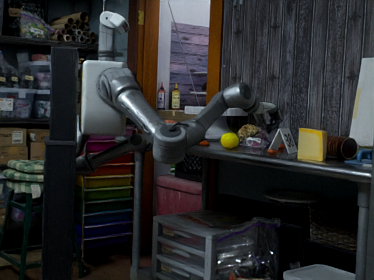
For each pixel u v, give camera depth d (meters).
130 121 3.658
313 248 2.349
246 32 2.980
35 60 3.769
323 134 1.936
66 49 2.102
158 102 3.941
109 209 3.574
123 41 3.968
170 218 2.712
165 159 1.726
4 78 3.542
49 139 2.115
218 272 2.462
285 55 2.763
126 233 3.659
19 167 3.214
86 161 2.383
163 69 3.995
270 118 2.096
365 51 2.408
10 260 3.303
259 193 2.921
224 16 3.122
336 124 2.527
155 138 1.712
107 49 2.204
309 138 1.961
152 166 3.967
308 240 2.300
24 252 3.182
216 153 2.243
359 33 2.430
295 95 2.716
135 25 3.809
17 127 3.740
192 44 4.131
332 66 2.542
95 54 4.291
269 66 2.848
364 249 1.789
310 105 2.645
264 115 2.880
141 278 2.815
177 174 3.796
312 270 2.133
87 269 3.453
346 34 2.482
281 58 2.784
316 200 2.366
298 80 2.701
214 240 2.408
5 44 3.983
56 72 2.100
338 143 2.041
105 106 2.095
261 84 2.894
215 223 2.570
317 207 2.244
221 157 2.220
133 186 3.885
